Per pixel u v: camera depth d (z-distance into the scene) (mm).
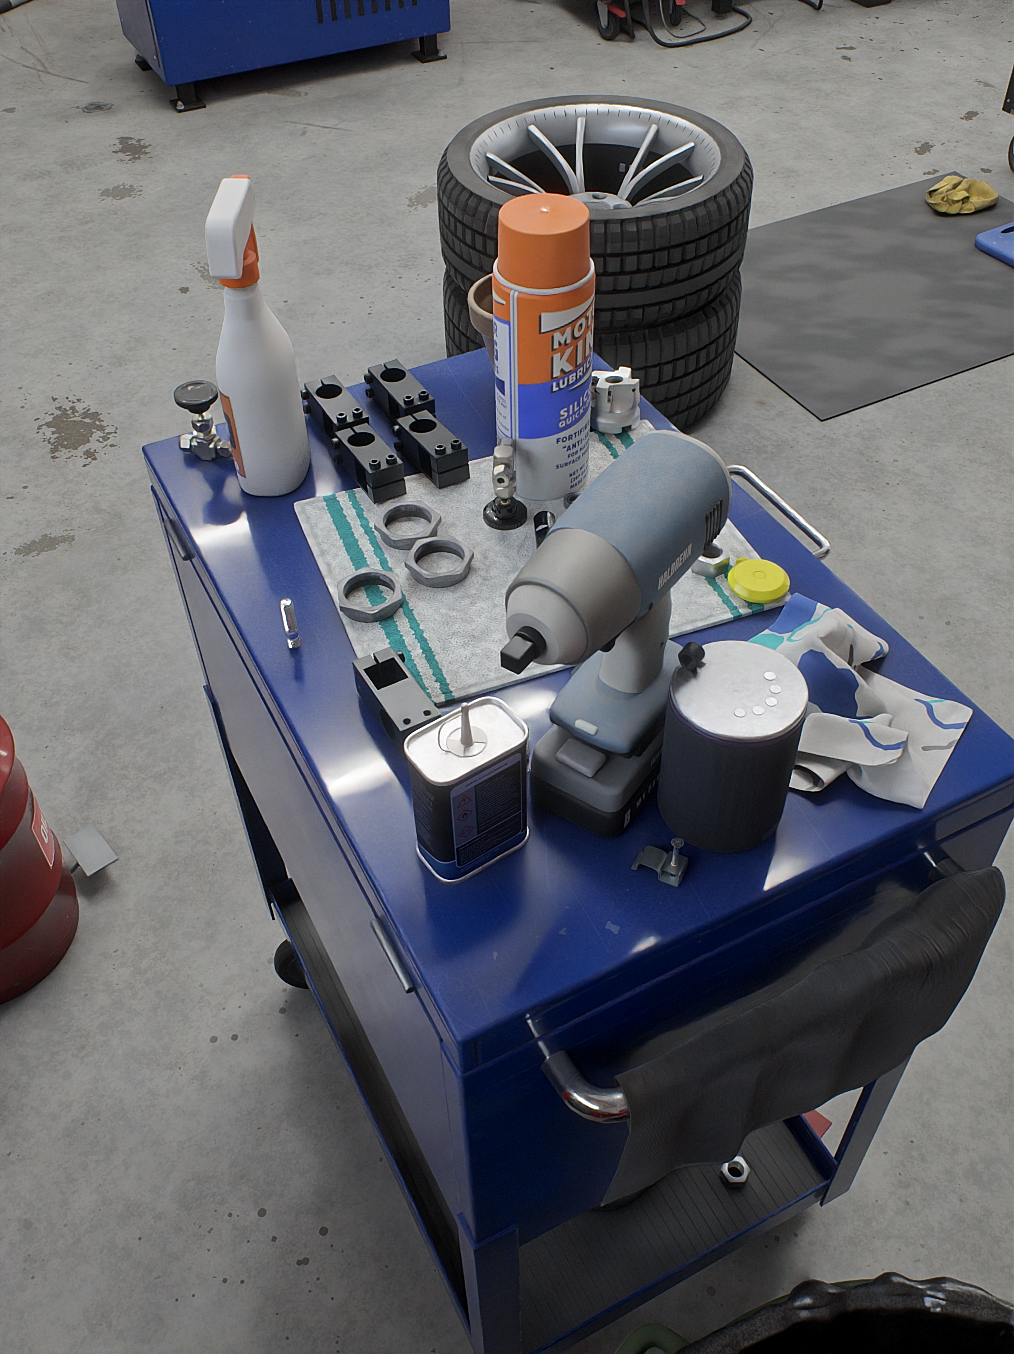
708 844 805
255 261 986
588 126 2783
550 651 667
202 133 4022
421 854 825
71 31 4717
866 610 991
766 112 4069
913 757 881
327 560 1038
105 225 3572
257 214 3606
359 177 3770
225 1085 1721
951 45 4467
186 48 4013
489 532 1061
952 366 2966
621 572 672
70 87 4319
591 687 817
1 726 1682
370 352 3064
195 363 3041
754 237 3444
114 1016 1798
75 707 2233
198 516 1090
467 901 803
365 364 3025
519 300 953
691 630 975
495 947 778
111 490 2685
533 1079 818
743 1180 1430
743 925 817
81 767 2133
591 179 2864
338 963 1169
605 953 774
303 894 1240
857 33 4568
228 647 1080
